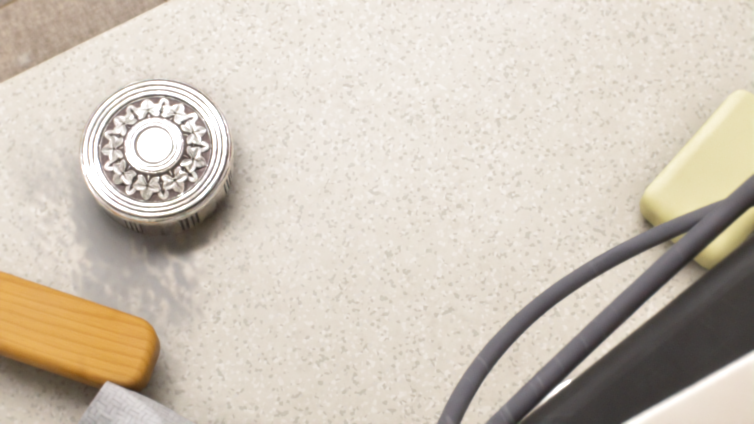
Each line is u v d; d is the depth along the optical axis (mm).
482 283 811
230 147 805
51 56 1829
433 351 800
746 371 266
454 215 822
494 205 823
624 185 826
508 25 854
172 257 816
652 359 426
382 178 828
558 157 831
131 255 815
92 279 812
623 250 664
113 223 820
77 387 796
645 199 801
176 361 799
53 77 846
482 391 794
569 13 856
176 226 808
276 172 829
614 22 854
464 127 836
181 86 813
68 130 837
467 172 829
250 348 801
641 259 814
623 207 823
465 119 838
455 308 807
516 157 831
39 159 832
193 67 847
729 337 419
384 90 843
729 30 853
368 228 820
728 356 419
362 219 821
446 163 830
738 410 264
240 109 840
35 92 844
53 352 766
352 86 844
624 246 665
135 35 853
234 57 849
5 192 827
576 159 831
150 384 796
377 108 840
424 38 852
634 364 428
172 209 795
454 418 561
